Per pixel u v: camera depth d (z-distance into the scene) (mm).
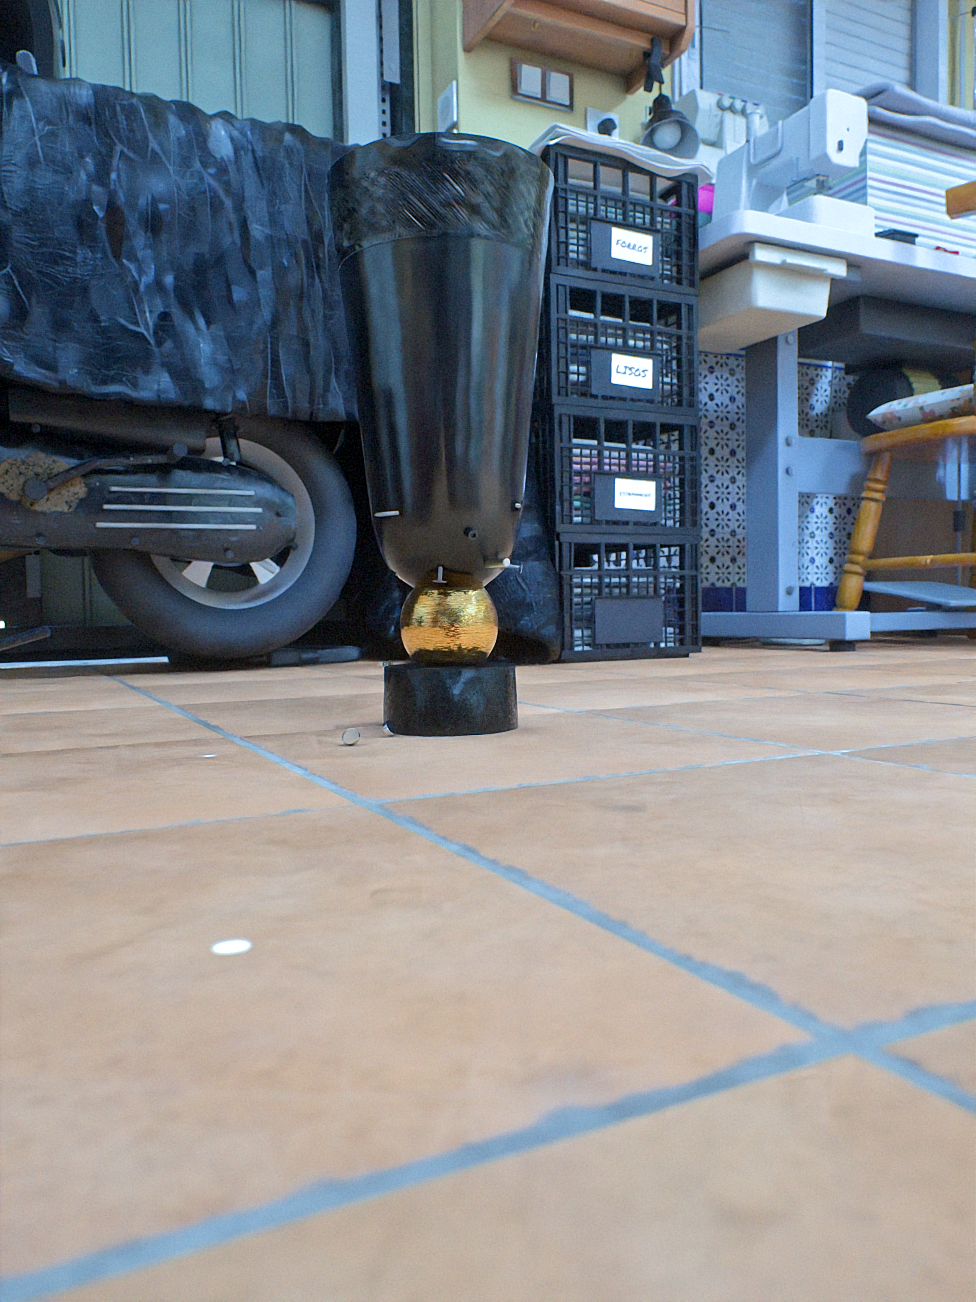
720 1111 183
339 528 1622
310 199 1447
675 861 363
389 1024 224
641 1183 161
